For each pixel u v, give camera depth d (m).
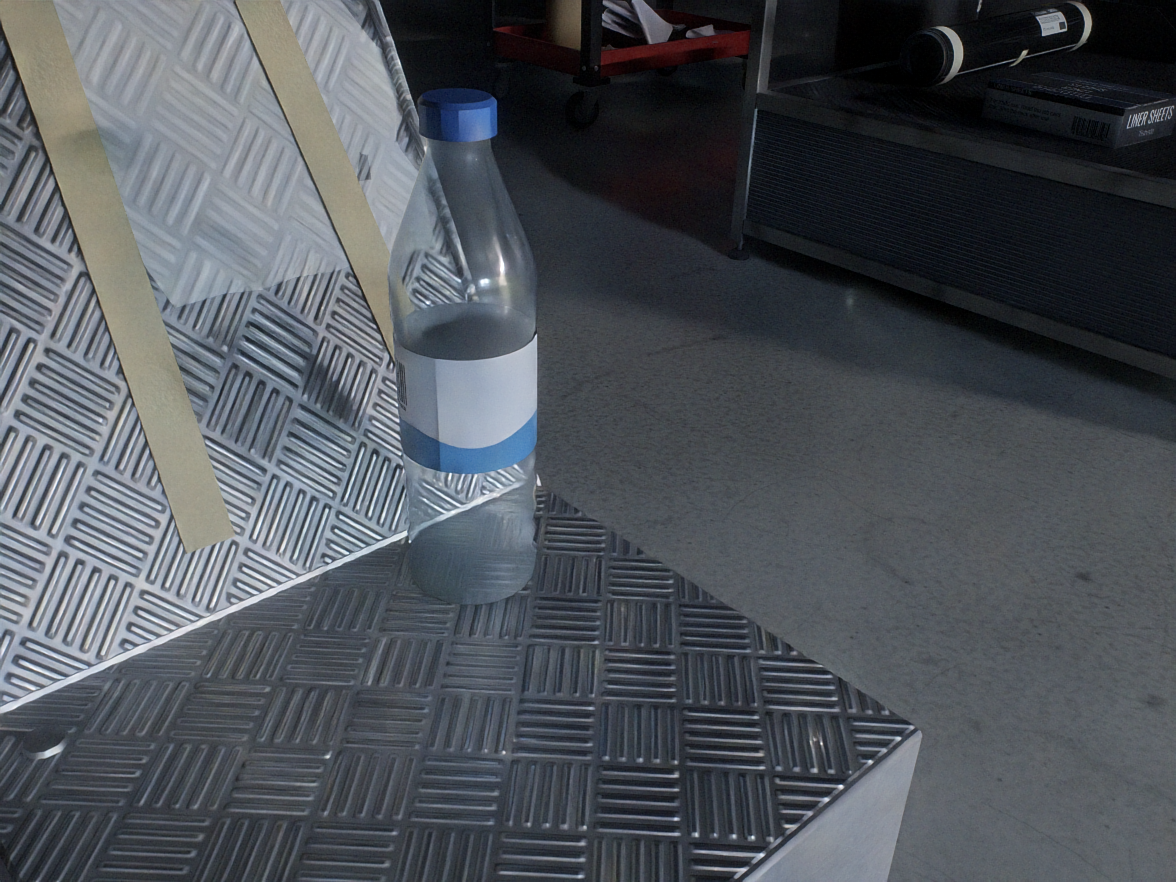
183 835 0.398
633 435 1.480
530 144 2.809
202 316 0.514
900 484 1.388
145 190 0.503
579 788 0.422
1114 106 1.619
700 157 2.746
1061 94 1.686
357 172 0.570
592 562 0.551
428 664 0.481
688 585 0.537
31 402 0.467
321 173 0.556
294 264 0.543
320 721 0.449
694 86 3.495
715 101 3.312
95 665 0.472
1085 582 1.217
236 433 0.519
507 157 2.693
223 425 0.515
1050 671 1.085
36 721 0.446
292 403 0.537
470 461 0.473
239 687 0.465
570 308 1.864
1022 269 1.677
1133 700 1.053
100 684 0.465
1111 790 0.953
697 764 0.434
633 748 0.441
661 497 1.344
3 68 0.473
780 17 4.815
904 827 0.910
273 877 0.383
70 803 0.410
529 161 2.668
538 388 1.595
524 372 0.468
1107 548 1.277
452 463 0.474
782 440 1.480
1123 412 1.581
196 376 0.510
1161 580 1.225
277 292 0.538
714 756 0.438
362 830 0.402
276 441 0.530
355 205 0.566
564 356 1.694
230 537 0.511
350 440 0.554
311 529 0.537
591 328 1.792
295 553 0.531
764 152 1.975
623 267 2.045
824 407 1.569
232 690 0.464
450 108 0.412
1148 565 1.249
